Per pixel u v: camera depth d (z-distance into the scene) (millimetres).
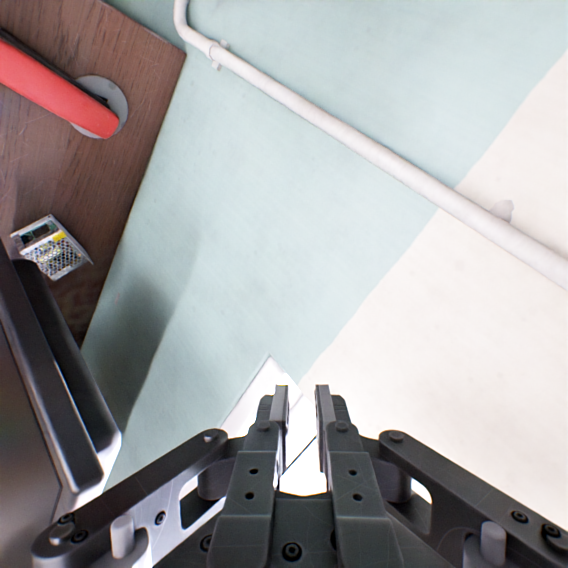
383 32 301
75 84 392
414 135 288
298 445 526
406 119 291
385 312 308
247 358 413
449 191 254
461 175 267
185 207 475
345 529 71
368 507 80
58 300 576
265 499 83
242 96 404
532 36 238
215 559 65
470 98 262
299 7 352
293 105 335
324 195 342
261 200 391
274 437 118
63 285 563
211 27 432
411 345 295
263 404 153
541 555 73
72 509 223
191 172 465
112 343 613
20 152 406
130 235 564
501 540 77
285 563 73
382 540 69
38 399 246
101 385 645
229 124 418
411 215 291
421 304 289
